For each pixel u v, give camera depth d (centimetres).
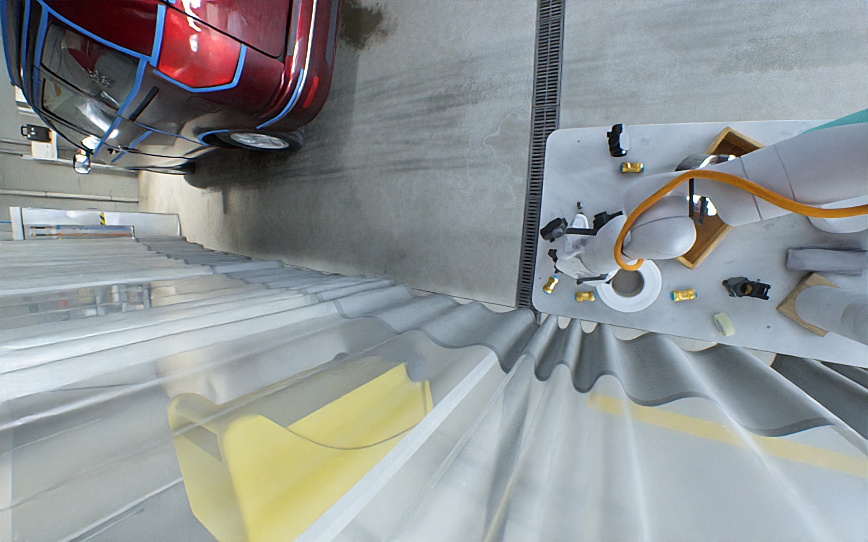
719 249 61.7
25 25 99.1
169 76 119.0
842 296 43.3
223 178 334.0
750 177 22.7
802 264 51.1
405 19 181.5
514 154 155.8
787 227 54.4
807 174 19.6
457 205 176.6
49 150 421.4
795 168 20.1
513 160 156.5
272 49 138.5
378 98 199.3
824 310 45.5
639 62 120.3
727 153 58.1
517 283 162.6
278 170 269.3
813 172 19.3
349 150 218.0
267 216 286.0
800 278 54.0
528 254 166.9
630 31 120.2
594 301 77.7
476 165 167.7
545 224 82.6
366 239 217.1
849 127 17.7
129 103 142.6
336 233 233.5
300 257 262.0
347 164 220.4
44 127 419.0
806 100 92.0
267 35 134.1
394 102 192.6
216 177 344.6
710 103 108.8
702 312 64.6
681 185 28.5
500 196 162.5
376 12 193.2
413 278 198.5
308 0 144.3
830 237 50.6
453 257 181.5
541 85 144.8
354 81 209.5
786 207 20.9
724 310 62.1
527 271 170.3
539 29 140.8
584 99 134.6
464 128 169.0
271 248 287.0
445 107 173.7
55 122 200.3
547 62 141.1
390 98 194.0
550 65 140.6
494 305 170.8
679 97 114.3
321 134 233.1
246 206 307.8
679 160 64.0
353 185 219.0
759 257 57.7
